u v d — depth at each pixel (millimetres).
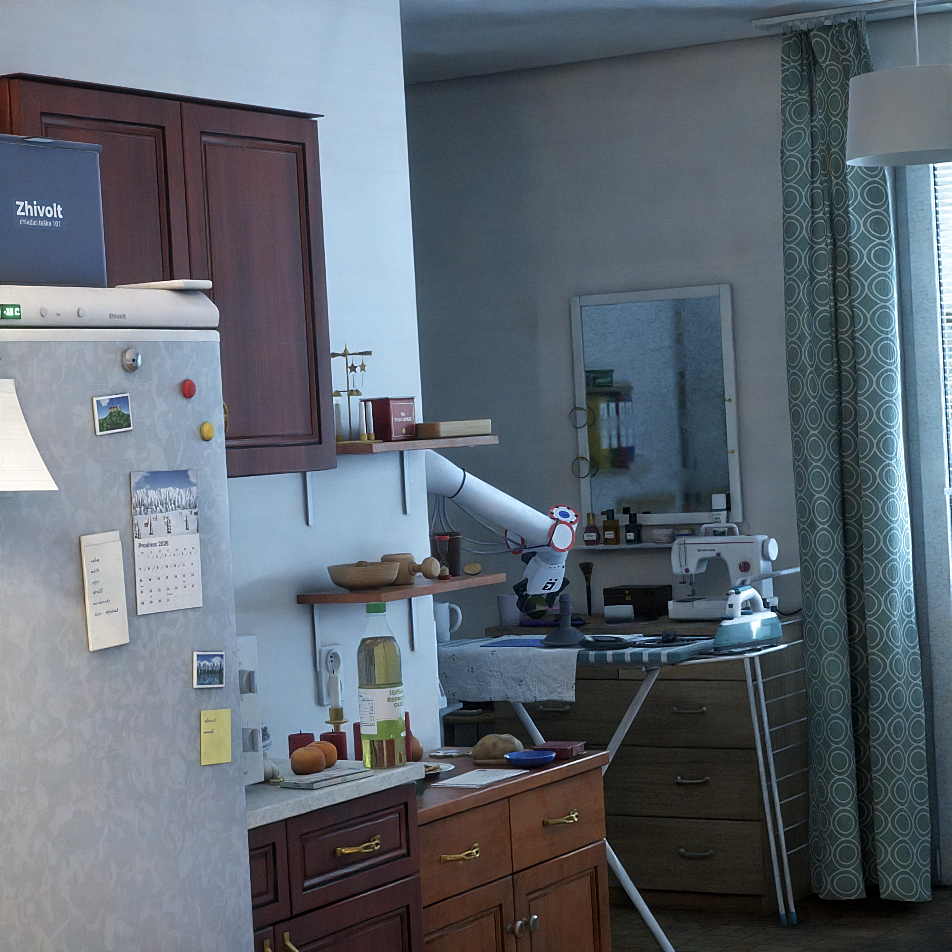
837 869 7012
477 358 8056
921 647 7427
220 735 3415
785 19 7098
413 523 5202
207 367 3424
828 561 6987
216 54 4655
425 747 5212
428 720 5226
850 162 6025
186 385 3364
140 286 3434
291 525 4814
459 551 5117
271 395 4196
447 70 7836
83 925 3141
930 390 7350
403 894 4252
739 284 7565
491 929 4635
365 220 5082
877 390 6938
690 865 7238
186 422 3372
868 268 6943
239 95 4714
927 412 7358
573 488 7897
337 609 4942
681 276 7665
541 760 4815
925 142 5761
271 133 4213
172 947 3297
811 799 7144
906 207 7383
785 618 7300
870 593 6962
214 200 4075
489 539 8067
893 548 6956
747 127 7526
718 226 7592
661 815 7279
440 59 7588
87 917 3148
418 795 4569
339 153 5007
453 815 4520
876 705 6969
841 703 6991
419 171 8135
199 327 3427
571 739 7422
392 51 5196
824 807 7034
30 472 3026
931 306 7335
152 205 3931
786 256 7064
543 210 7903
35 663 3082
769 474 7546
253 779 4040
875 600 6956
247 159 4160
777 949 6696
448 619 6594
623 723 6278
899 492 6983
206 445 3414
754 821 7127
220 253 4084
